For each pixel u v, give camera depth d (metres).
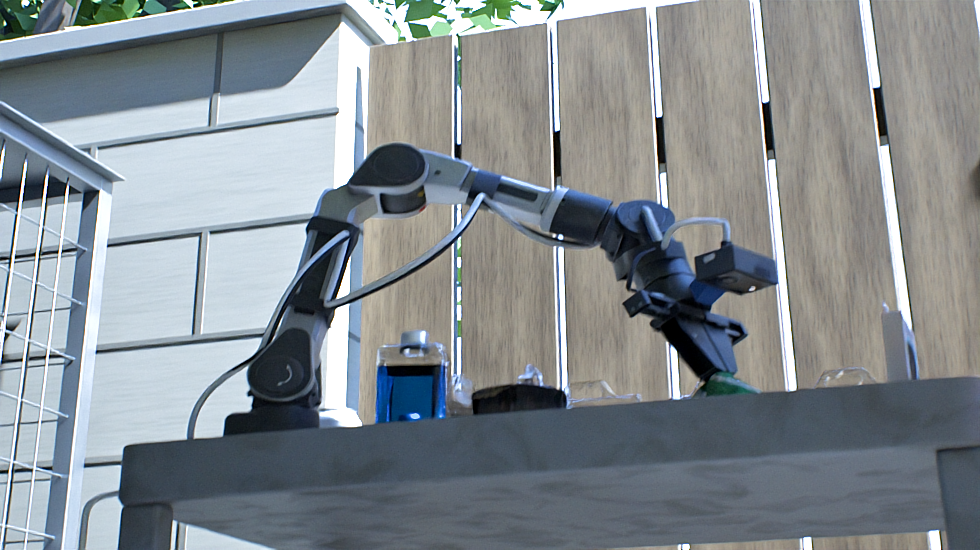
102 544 2.147
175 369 2.223
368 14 2.435
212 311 2.243
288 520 1.558
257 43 2.416
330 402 2.131
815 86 2.138
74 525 2.129
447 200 1.647
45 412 2.265
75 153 2.250
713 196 2.120
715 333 1.520
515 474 1.347
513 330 2.135
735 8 2.228
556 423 1.350
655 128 2.194
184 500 1.447
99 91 2.479
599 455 1.326
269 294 2.224
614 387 2.054
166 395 2.211
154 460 1.463
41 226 2.187
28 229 2.412
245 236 2.278
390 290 2.222
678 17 2.252
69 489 2.131
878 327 1.974
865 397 1.274
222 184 2.329
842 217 2.049
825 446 1.268
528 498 1.449
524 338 2.125
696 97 2.190
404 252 2.239
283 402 1.500
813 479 1.368
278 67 2.384
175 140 2.391
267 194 2.295
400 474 1.378
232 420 1.502
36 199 2.354
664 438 1.314
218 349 2.214
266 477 1.419
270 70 2.387
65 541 2.104
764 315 2.029
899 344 1.433
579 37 2.292
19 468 2.240
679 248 1.565
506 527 1.608
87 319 2.235
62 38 2.525
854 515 1.551
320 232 1.588
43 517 2.194
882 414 1.264
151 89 2.447
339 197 1.605
